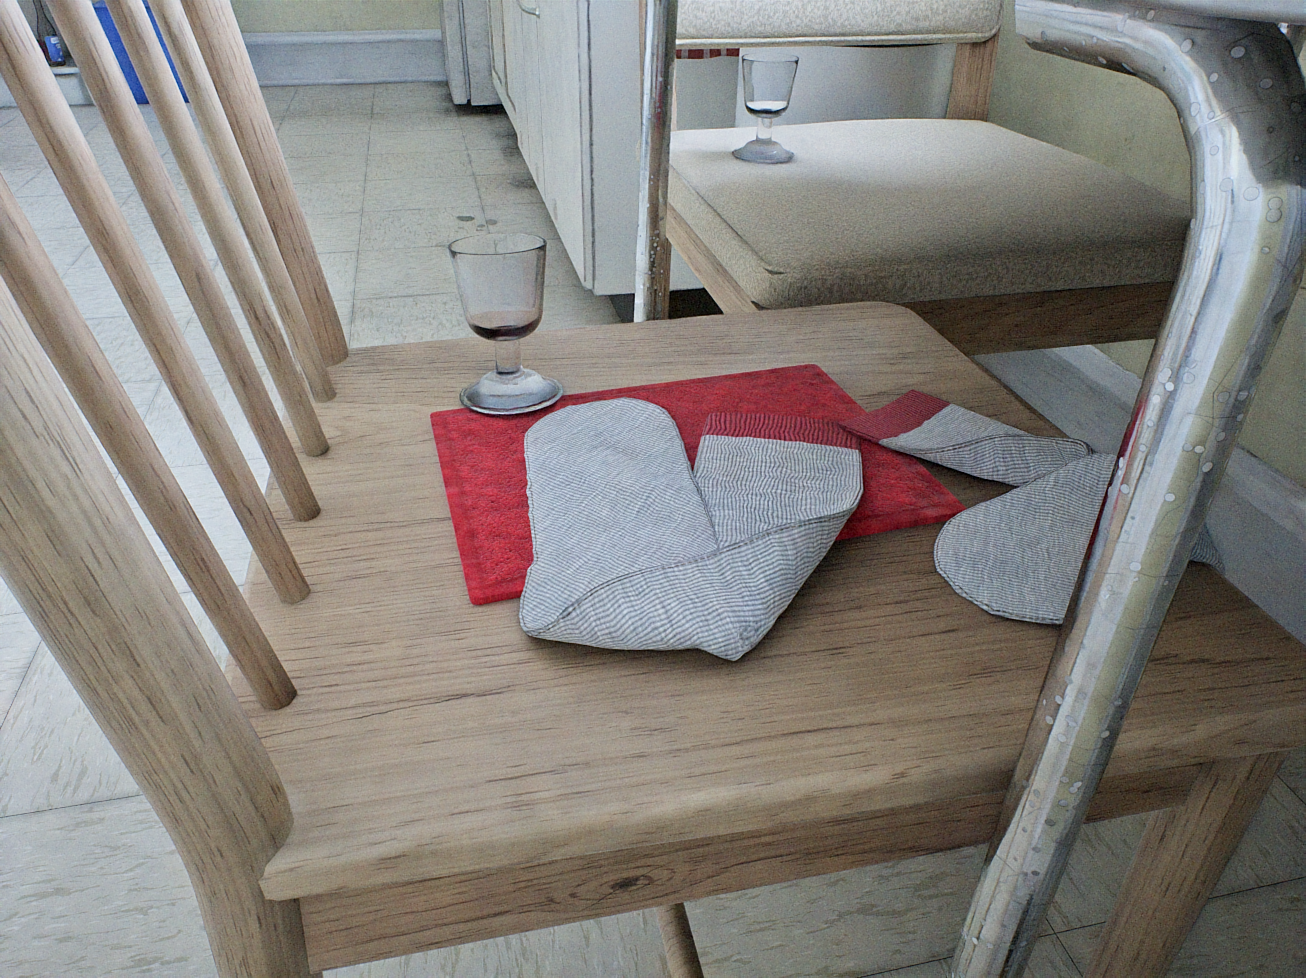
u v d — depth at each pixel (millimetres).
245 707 349
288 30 3726
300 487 441
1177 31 213
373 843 301
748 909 774
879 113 1189
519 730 341
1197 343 216
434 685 359
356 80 3861
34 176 2628
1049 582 411
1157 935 444
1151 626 256
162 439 1410
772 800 321
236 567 1151
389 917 331
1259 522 1009
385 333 1746
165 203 361
